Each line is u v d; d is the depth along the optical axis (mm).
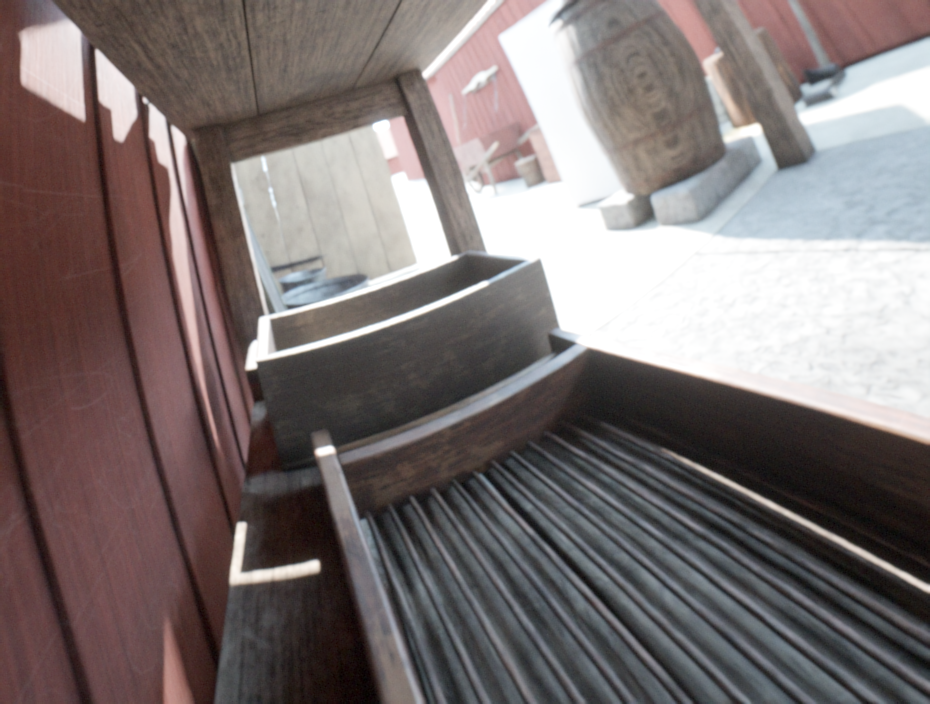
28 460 124
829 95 622
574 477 143
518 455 204
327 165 2270
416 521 176
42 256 238
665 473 105
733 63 748
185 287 572
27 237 229
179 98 588
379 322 532
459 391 321
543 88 1868
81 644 68
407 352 357
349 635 92
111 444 206
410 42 610
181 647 114
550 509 132
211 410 460
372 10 471
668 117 874
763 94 638
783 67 893
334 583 135
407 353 356
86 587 95
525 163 2985
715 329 318
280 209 2163
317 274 1638
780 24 1007
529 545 112
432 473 211
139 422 260
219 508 316
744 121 1030
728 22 755
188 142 991
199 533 241
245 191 2225
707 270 472
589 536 96
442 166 675
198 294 638
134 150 535
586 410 209
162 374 354
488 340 345
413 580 120
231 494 358
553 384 232
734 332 283
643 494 98
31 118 285
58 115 334
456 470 208
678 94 861
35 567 87
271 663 81
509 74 3836
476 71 4494
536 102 1910
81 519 127
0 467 112
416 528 168
